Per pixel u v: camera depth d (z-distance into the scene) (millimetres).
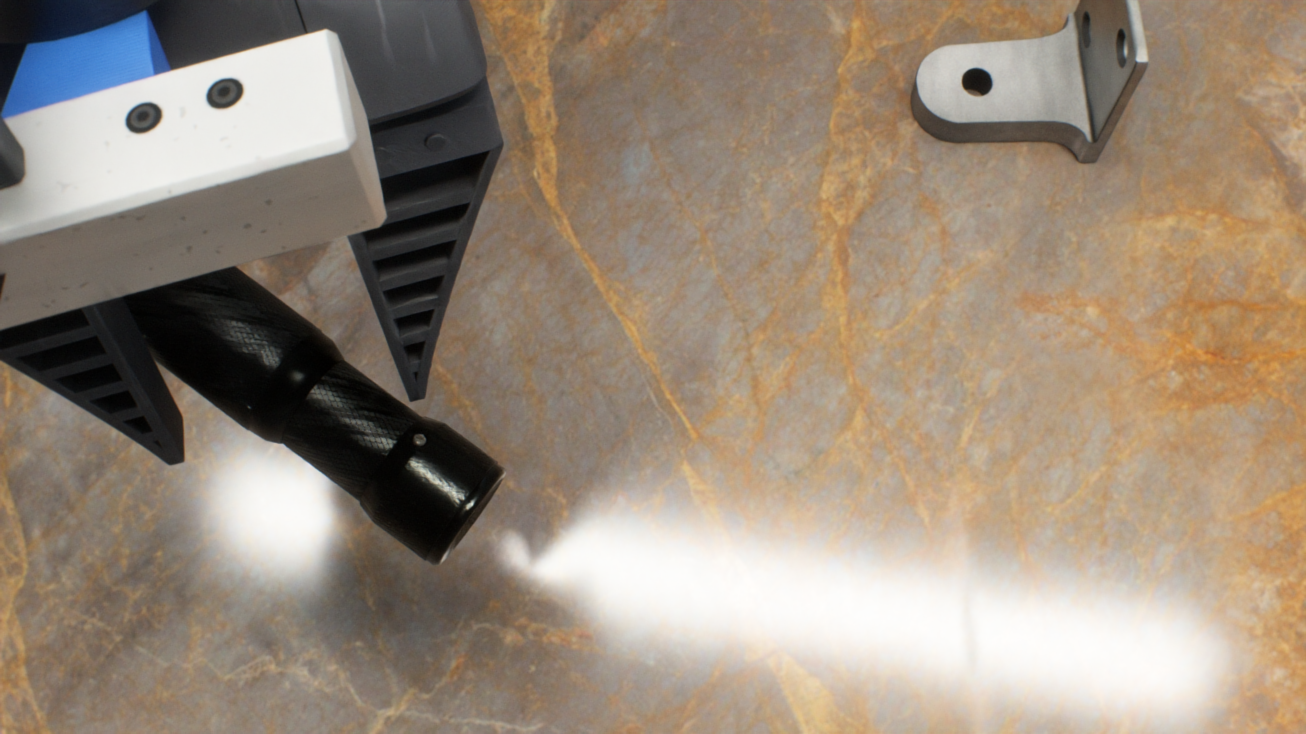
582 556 501
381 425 373
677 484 506
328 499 508
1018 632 489
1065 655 486
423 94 309
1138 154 535
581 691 488
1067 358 514
